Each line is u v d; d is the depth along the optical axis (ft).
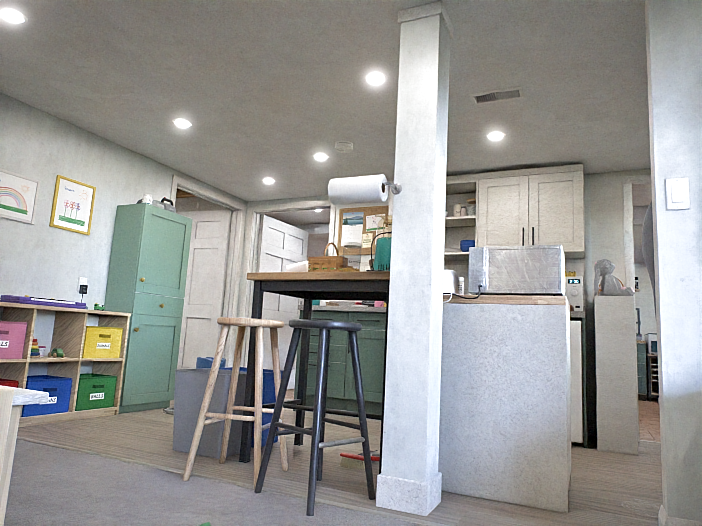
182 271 13.986
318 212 19.510
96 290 12.773
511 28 7.678
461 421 7.215
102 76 9.831
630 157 12.425
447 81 7.474
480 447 7.051
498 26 7.647
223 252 17.974
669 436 5.500
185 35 8.319
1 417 2.650
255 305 8.589
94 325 12.619
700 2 6.057
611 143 11.662
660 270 5.786
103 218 12.989
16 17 8.070
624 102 9.738
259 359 7.257
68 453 8.164
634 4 7.007
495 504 6.712
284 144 12.801
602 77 8.900
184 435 8.662
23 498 5.961
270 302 18.925
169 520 5.520
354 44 8.314
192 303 18.154
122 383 12.213
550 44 8.025
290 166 14.426
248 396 8.357
